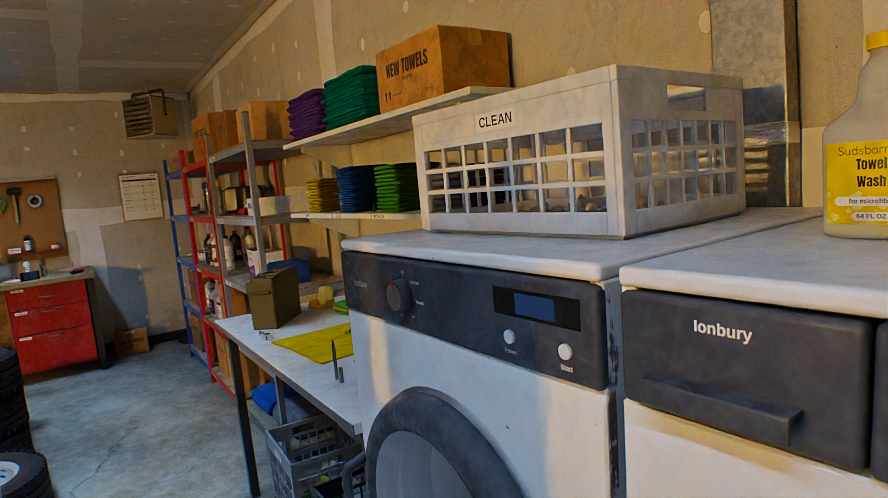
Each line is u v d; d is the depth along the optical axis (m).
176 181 5.772
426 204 1.137
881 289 0.388
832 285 0.415
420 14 2.081
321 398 1.467
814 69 1.025
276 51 3.424
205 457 3.076
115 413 3.842
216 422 3.560
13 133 4.950
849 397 0.405
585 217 0.811
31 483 2.494
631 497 0.606
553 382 0.687
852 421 0.405
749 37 1.062
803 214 0.896
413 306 0.940
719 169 0.908
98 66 4.365
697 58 1.217
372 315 1.081
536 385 0.715
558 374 0.669
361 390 1.191
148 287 5.675
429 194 1.128
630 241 0.754
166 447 3.238
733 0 1.076
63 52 3.872
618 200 0.760
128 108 5.031
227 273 3.457
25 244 4.971
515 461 0.774
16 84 4.624
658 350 0.545
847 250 0.547
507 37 1.711
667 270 0.535
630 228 0.767
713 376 0.499
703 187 1.250
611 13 1.386
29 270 4.904
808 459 0.445
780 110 1.036
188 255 4.959
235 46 4.150
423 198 1.143
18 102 4.956
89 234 5.348
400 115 1.751
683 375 0.525
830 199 0.627
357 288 1.118
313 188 2.508
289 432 2.632
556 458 0.702
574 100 0.798
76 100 5.219
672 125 1.049
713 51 1.127
